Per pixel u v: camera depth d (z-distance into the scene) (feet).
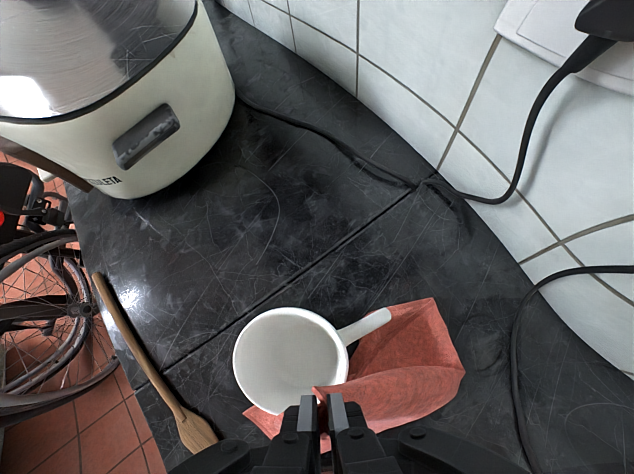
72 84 0.595
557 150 0.551
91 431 3.099
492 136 0.721
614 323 0.686
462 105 0.748
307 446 0.230
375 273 0.966
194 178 1.150
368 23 0.815
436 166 1.071
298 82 1.302
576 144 0.507
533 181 0.673
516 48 0.494
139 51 0.633
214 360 0.896
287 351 0.879
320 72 1.319
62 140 0.654
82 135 0.655
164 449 0.784
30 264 4.056
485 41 0.538
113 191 0.961
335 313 0.932
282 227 1.046
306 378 0.846
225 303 0.964
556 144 0.545
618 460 0.715
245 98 1.247
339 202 1.065
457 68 0.665
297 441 0.241
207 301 0.970
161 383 0.839
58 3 0.634
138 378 0.874
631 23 0.320
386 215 1.036
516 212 0.809
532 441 0.727
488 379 0.804
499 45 0.518
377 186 1.078
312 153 1.146
